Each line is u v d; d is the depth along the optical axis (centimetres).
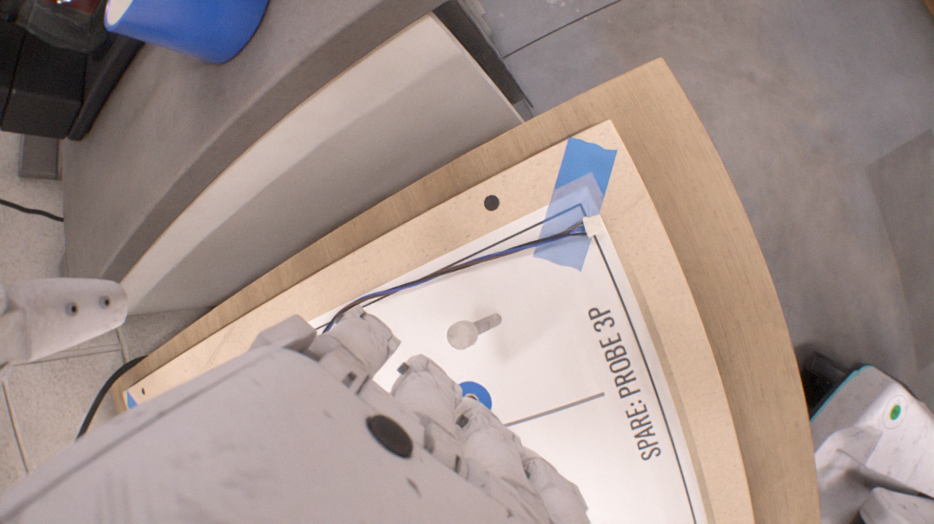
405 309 22.5
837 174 75.7
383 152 41.0
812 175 78.9
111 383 36.7
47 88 28.1
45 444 31.9
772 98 82.0
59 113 31.2
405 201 24.4
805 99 78.0
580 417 19.0
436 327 21.8
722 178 17.8
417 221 22.2
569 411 19.2
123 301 7.0
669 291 17.5
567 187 19.1
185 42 21.2
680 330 17.3
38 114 28.9
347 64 25.1
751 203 86.2
